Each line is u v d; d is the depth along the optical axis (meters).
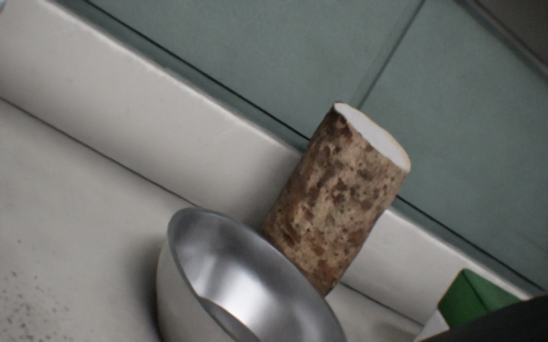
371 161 0.684
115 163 0.767
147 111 0.753
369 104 0.838
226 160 0.797
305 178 0.713
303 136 0.838
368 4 0.789
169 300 0.565
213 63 0.774
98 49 0.715
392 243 0.897
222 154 0.793
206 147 0.786
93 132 0.748
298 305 0.684
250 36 0.772
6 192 0.605
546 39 0.861
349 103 0.835
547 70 0.885
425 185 0.901
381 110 0.845
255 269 0.693
